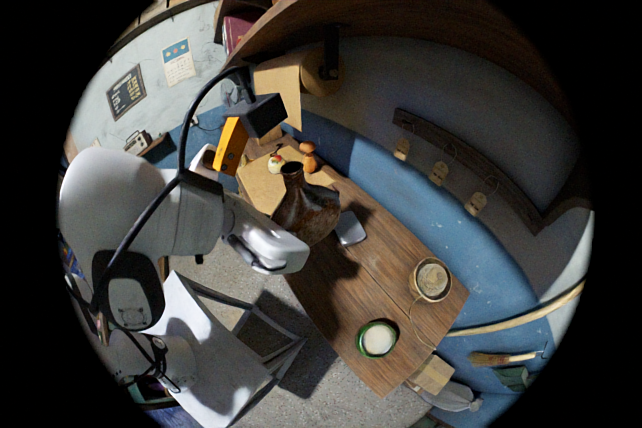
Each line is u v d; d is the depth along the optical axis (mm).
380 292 343
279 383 654
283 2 69
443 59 144
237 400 159
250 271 1207
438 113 225
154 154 842
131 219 56
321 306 328
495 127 139
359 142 464
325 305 330
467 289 315
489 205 209
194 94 805
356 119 420
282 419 430
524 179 122
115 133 395
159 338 160
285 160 686
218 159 141
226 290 1085
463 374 349
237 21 294
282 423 400
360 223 471
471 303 306
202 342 250
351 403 548
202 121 1016
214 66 744
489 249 231
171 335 221
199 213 114
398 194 434
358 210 502
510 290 178
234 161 150
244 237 157
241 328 903
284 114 151
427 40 133
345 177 603
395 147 364
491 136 154
